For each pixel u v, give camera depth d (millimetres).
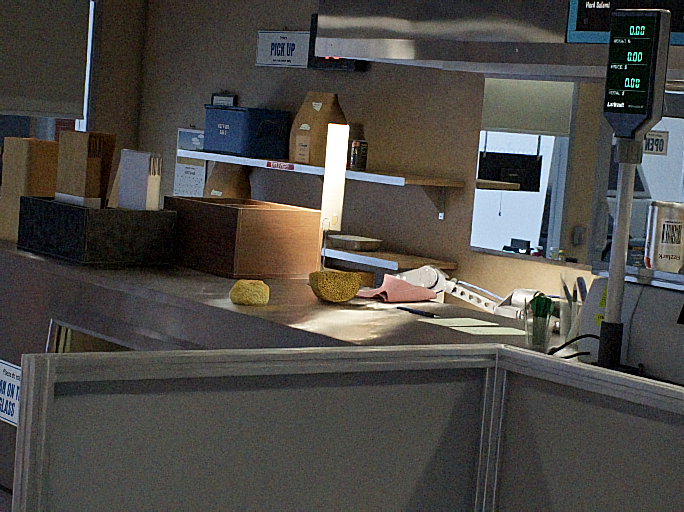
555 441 2380
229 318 3272
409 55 5436
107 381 2093
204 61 7942
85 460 2088
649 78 2673
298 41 7307
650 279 2739
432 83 6584
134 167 4027
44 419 2015
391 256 6510
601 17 4763
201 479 2194
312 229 3988
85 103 8262
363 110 6941
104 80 8291
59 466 2067
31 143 4257
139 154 4009
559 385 2375
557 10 4891
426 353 2358
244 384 2216
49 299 3938
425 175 6612
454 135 6474
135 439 2127
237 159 7150
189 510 2188
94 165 4078
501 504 2471
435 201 6495
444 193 6508
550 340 3072
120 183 4079
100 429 2095
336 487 2329
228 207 3888
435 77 6570
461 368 2440
